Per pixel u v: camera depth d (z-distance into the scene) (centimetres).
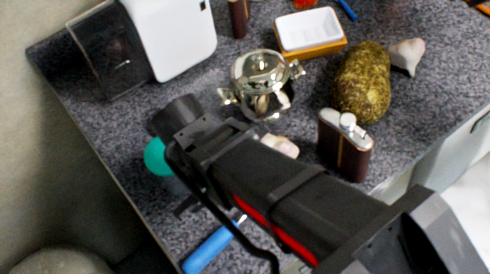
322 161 82.1
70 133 117.1
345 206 30.9
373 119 80.9
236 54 98.1
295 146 79.8
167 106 53.2
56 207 131.5
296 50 92.1
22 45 94.4
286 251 37.5
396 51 87.7
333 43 92.0
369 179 79.3
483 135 105.8
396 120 85.1
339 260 26.7
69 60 100.9
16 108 103.0
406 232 28.3
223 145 44.4
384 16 99.4
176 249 76.3
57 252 121.3
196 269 71.8
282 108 84.2
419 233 30.1
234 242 75.8
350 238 27.8
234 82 81.2
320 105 88.7
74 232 143.7
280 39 94.1
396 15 99.2
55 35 96.2
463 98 86.1
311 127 86.2
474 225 70.0
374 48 84.6
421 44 87.6
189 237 77.2
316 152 83.3
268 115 84.2
